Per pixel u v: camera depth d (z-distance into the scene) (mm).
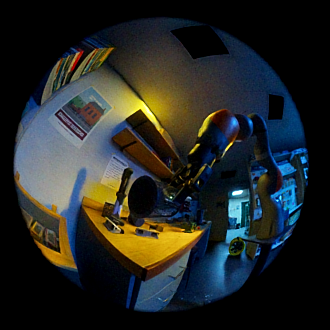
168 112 1373
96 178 606
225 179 2974
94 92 563
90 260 149
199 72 690
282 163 803
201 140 234
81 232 288
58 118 313
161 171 1149
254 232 750
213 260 886
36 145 166
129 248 169
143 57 597
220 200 3071
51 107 220
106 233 215
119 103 851
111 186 708
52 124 275
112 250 146
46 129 233
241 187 2751
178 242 300
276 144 913
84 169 529
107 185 678
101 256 148
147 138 1142
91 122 585
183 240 334
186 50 440
